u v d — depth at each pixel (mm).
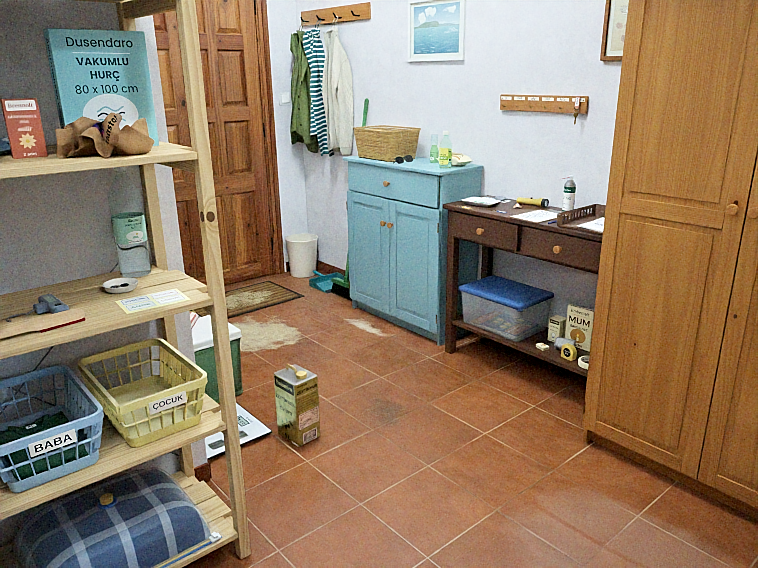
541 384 2922
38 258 1716
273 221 4437
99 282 1748
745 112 1755
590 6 2597
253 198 4320
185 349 2078
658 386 2148
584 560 1875
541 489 2192
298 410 2402
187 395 1812
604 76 2617
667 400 2134
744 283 1857
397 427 2583
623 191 2091
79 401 1670
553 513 2073
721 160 1832
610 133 2652
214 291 1611
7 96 1578
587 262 2473
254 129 4182
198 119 1473
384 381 2968
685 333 2032
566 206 2768
